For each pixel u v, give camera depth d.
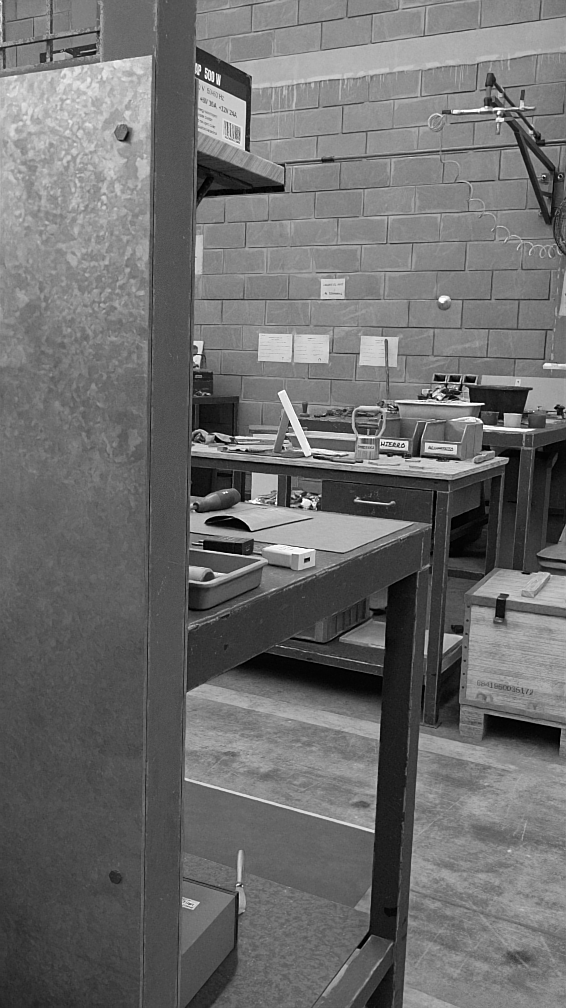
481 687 2.839
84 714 0.750
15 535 0.763
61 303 0.711
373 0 6.571
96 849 0.761
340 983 1.386
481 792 2.513
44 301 0.719
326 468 3.030
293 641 3.235
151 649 0.722
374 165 6.710
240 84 0.903
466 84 6.333
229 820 2.291
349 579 1.161
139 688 0.720
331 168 6.869
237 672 3.410
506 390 4.837
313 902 1.587
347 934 1.501
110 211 0.679
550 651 2.736
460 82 6.351
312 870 2.079
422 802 2.444
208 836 2.209
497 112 4.729
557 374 6.070
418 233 6.615
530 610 2.740
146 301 0.674
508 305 6.375
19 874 0.808
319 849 2.170
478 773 2.631
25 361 0.735
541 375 6.326
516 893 2.034
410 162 6.583
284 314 7.196
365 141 6.724
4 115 0.716
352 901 1.974
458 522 5.575
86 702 0.747
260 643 0.967
